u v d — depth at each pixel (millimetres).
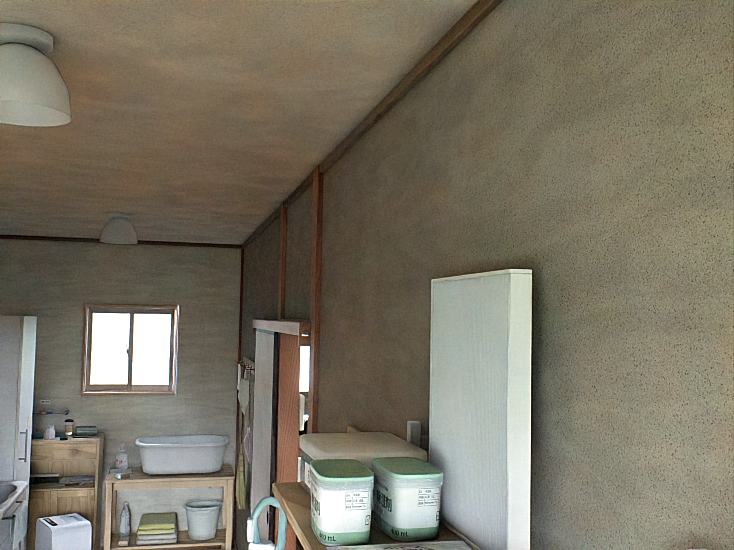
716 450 752
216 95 1989
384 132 2022
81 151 2717
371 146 2155
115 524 5854
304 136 2422
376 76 1806
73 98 2045
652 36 878
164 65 1758
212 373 6084
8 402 4706
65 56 1710
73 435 5688
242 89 1932
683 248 811
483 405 1111
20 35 1526
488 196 1327
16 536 4092
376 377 2019
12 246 5773
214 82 1878
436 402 1306
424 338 1642
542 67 1144
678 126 826
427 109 1673
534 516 1121
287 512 1322
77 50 1669
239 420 6064
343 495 1115
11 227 5242
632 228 903
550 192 1106
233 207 4050
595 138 991
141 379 5987
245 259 6017
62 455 5426
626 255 914
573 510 1014
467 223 1419
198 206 4039
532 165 1165
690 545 785
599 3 992
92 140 2539
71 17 1483
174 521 5620
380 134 2062
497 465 1054
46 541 4883
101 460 5713
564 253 1060
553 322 1084
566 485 1034
